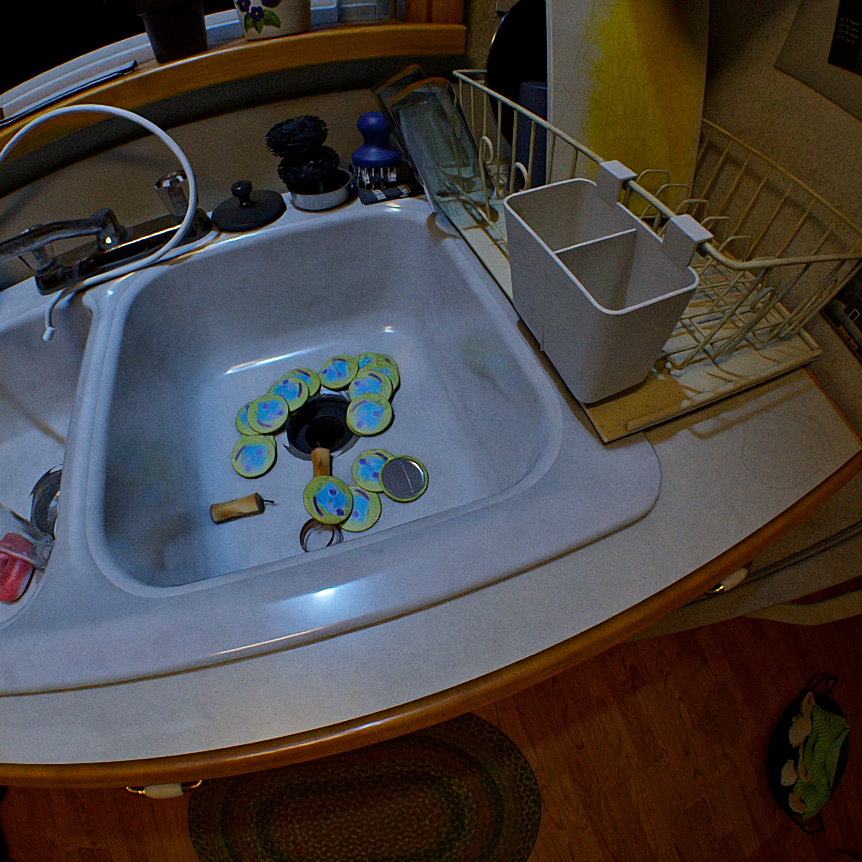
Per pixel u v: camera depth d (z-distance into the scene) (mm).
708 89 363
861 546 334
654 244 226
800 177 308
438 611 242
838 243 295
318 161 415
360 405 517
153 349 433
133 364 376
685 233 196
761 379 316
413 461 485
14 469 464
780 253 347
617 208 245
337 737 200
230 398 537
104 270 410
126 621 216
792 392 344
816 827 609
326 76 415
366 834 746
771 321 369
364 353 569
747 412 328
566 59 295
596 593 247
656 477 279
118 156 380
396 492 464
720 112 365
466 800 800
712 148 401
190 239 430
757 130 331
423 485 473
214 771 186
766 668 935
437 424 518
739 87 324
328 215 459
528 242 248
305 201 448
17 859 502
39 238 309
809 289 348
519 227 250
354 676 219
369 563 246
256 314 521
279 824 744
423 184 485
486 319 383
